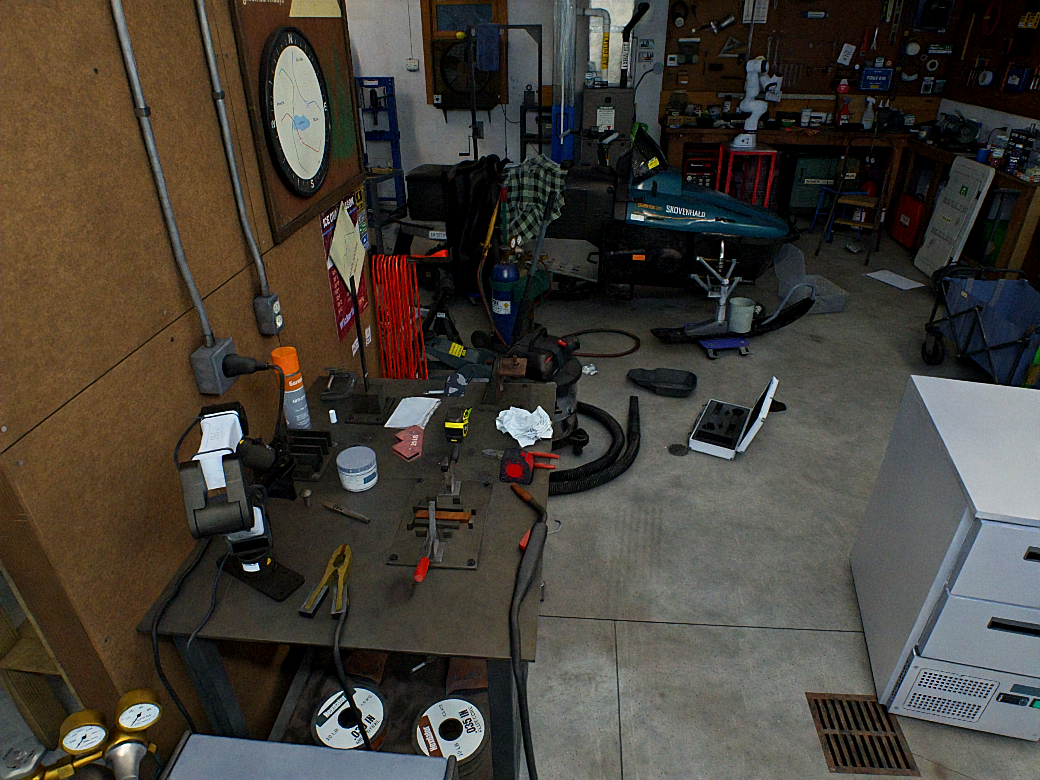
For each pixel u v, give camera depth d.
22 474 0.978
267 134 1.696
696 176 6.358
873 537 2.231
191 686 1.458
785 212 6.784
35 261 0.989
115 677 1.201
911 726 1.897
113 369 1.178
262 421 1.776
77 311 1.083
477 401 1.920
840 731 1.892
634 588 2.393
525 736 1.182
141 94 1.191
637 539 2.620
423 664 1.875
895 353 4.058
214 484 1.046
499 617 1.226
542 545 1.367
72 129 1.050
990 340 3.318
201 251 1.450
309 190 1.968
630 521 2.714
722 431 3.196
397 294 2.670
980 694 1.785
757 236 3.990
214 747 1.002
